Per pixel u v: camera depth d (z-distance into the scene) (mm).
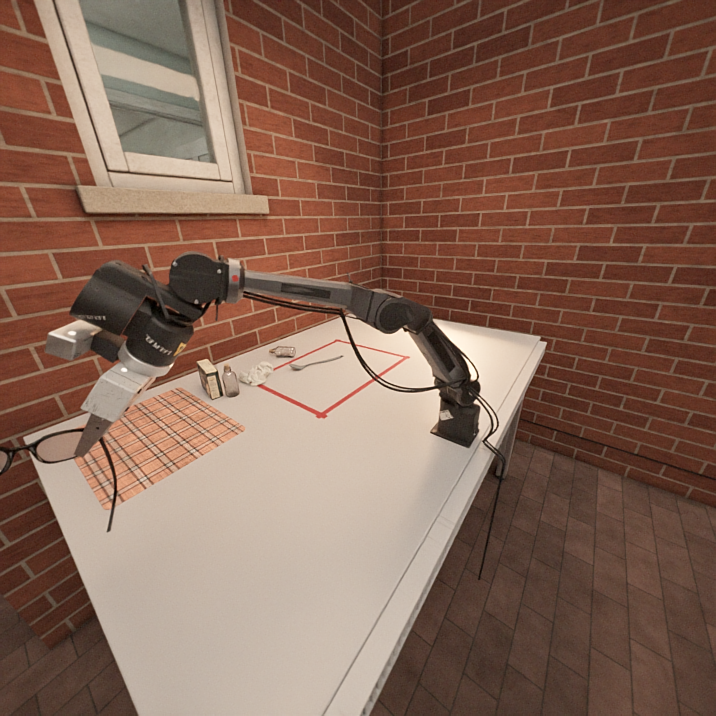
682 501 1413
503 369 1003
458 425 673
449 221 1648
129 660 353
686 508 1379
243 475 611
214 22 991
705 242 1123
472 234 1600
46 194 752
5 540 835
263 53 1094
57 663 950
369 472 607
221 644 364
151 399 892
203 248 1079
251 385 948
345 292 442
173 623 385
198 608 399
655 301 1260
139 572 444
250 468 628
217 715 311
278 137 1213
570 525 1321
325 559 452
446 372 601
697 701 834
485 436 701
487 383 921
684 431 1347
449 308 1819
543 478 1563
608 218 1261
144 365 355
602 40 1108
